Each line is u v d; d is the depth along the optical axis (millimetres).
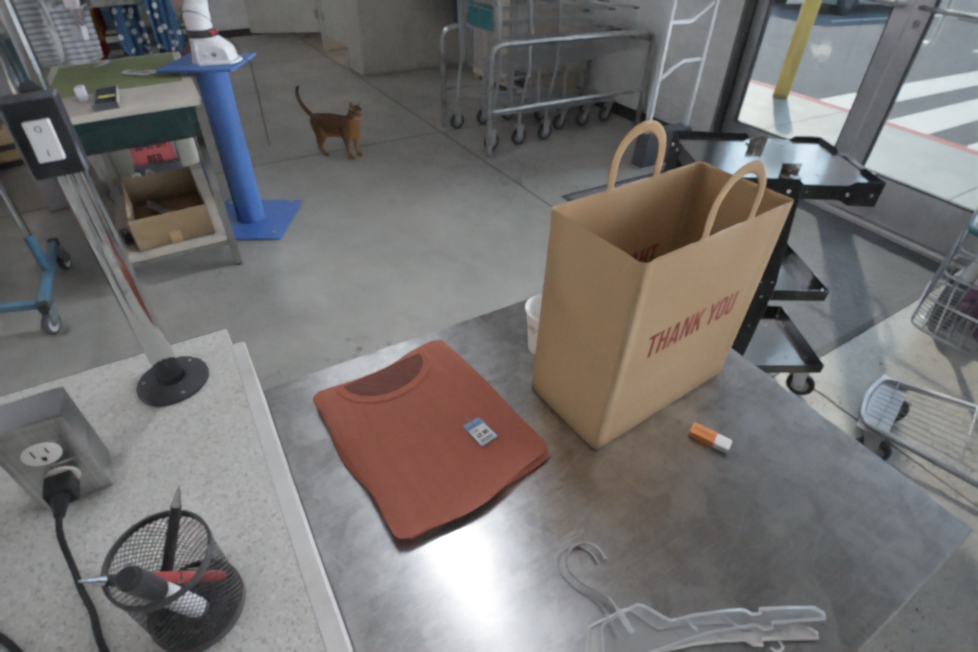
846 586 608
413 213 2953
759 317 1631
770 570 625
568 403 779
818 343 2119
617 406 720
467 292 2364
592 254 617
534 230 2823
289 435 776
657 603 594
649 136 3387
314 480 716
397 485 690
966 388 1932
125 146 1990
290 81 5151
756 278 758
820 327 2203
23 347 2020
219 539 501
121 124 1942
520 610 587
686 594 602
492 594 601
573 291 673
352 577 613
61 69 2383
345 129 3430
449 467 713
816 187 1348
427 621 576
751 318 1634
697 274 639
